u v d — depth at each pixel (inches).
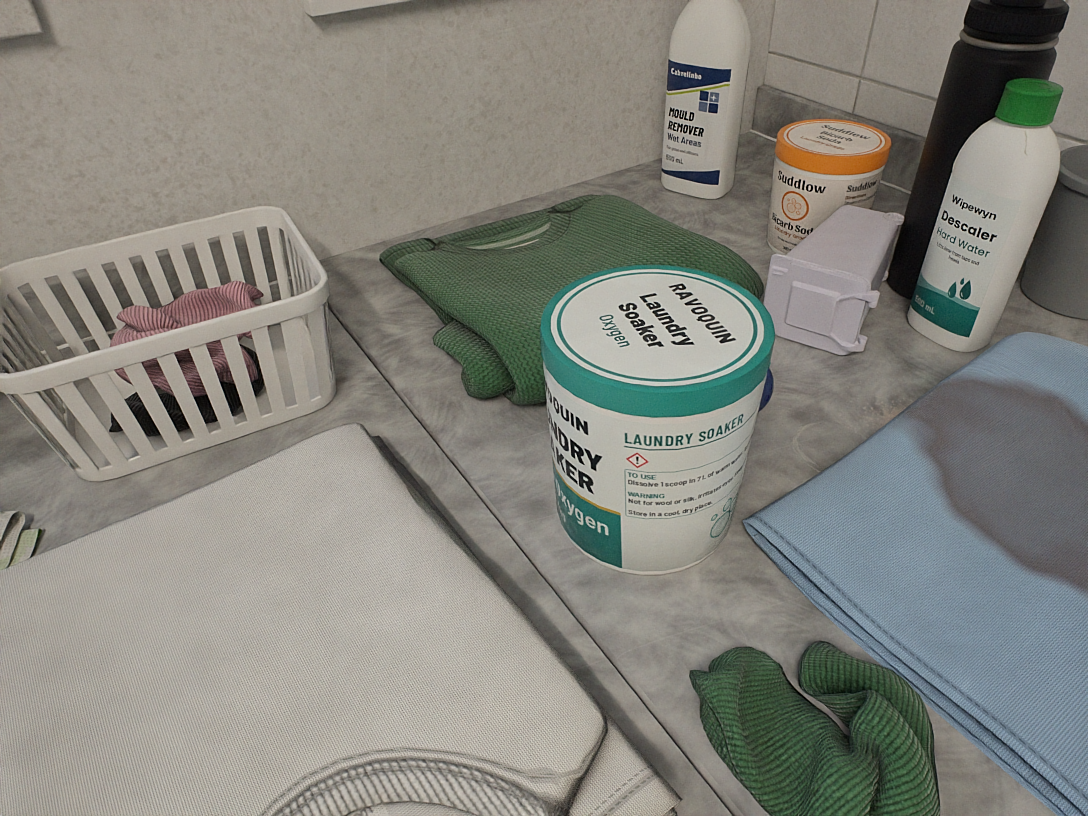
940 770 14.55
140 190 26.48
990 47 22.04
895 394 23.37
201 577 16.95
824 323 24.46
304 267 23.87
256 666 15.05
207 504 18.46
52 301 23.72
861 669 15.40
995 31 21.77
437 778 13.14
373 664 14.86
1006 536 17.88
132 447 22.48
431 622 15.33
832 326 24.47
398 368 25.30
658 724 15.45
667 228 27.35
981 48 22.29
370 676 14.67
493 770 13.17
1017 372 20.50
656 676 16.28
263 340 21.02
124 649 15.41
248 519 18.14
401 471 20.20
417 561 16.34
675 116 33.23
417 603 15.69
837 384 23.85
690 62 31.49
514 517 19.99
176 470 21.81
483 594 15.52
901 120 34.03
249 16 25.50
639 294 17.22
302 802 12.93
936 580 17.18
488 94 31.73
